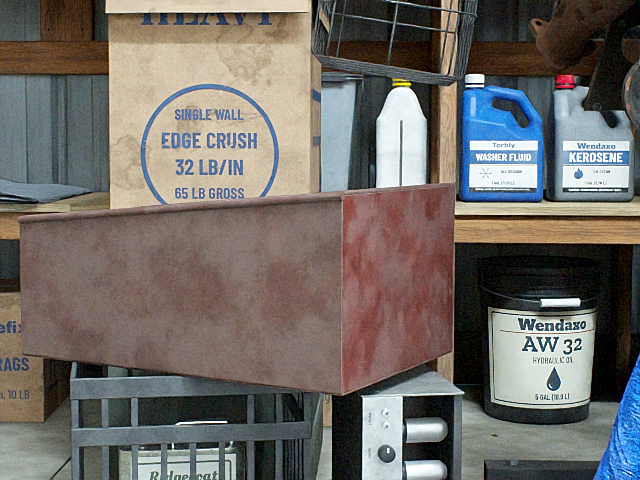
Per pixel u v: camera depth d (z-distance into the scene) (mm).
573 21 1785
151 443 1582
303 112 2256
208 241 1544
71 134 3482
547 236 2835
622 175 3000
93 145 3485
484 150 2973
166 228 1577
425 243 1663
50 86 3476
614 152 2995
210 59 2256
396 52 3389
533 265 3014
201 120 2265
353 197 1468
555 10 1821
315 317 1471
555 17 1827
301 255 1476
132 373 1866
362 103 3442
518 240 2838
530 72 3378
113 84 2267
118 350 1630
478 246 3459
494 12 3408
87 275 1649
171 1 2215
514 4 3418
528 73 3379
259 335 1514
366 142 3450
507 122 2980
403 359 1614
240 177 2269
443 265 1721
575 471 2044
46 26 3425
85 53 3425
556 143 2998
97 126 3481
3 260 3519
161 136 2271
